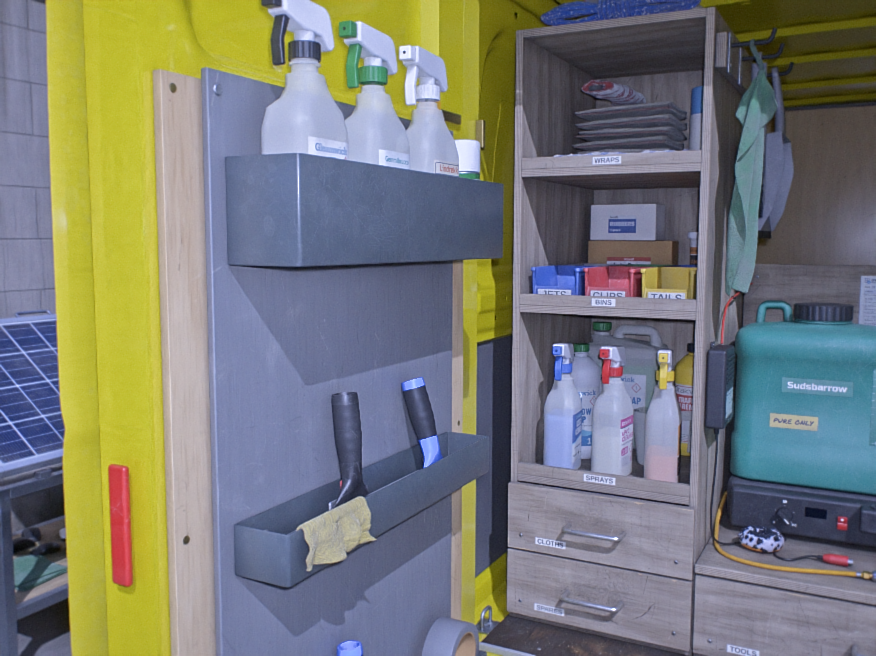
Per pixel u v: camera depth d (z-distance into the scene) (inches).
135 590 33.27
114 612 33.95
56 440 108.40
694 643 62.42
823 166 145.03
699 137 73.42
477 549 74.87
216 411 33.99
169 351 32.14
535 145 68.44
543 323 72.17
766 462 68.31
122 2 30.75
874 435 64.65
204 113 32.80
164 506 32.95
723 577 61.01
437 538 52.14
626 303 63.17
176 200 32.06
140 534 32.85
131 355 32.18
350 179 35.05
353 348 42.66
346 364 42.17
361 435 41.04
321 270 39.88
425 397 46.49
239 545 35.05
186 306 32.80
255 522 36.29
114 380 32.74
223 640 35.05
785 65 111.75
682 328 80.21
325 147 34.27
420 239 40.63
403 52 42.00
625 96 70.85
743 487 68.13
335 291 40.99
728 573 60.81
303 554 34.78
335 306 41.06
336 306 41.13
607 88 68.38
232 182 33.47
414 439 48.86
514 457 68.58
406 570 48.81
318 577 40.95
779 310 75.87
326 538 35.28
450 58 52.38
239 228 33.52
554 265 72.57
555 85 71.82
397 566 47.84
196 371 33.47
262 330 36.27
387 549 46.74
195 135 32.77
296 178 32.03
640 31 63.04
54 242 31.93
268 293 36.50
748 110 58.81
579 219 79.32
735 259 60.20
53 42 31.31
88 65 31.84
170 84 31.46
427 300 49.41
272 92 36.05
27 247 145.29
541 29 64.27
